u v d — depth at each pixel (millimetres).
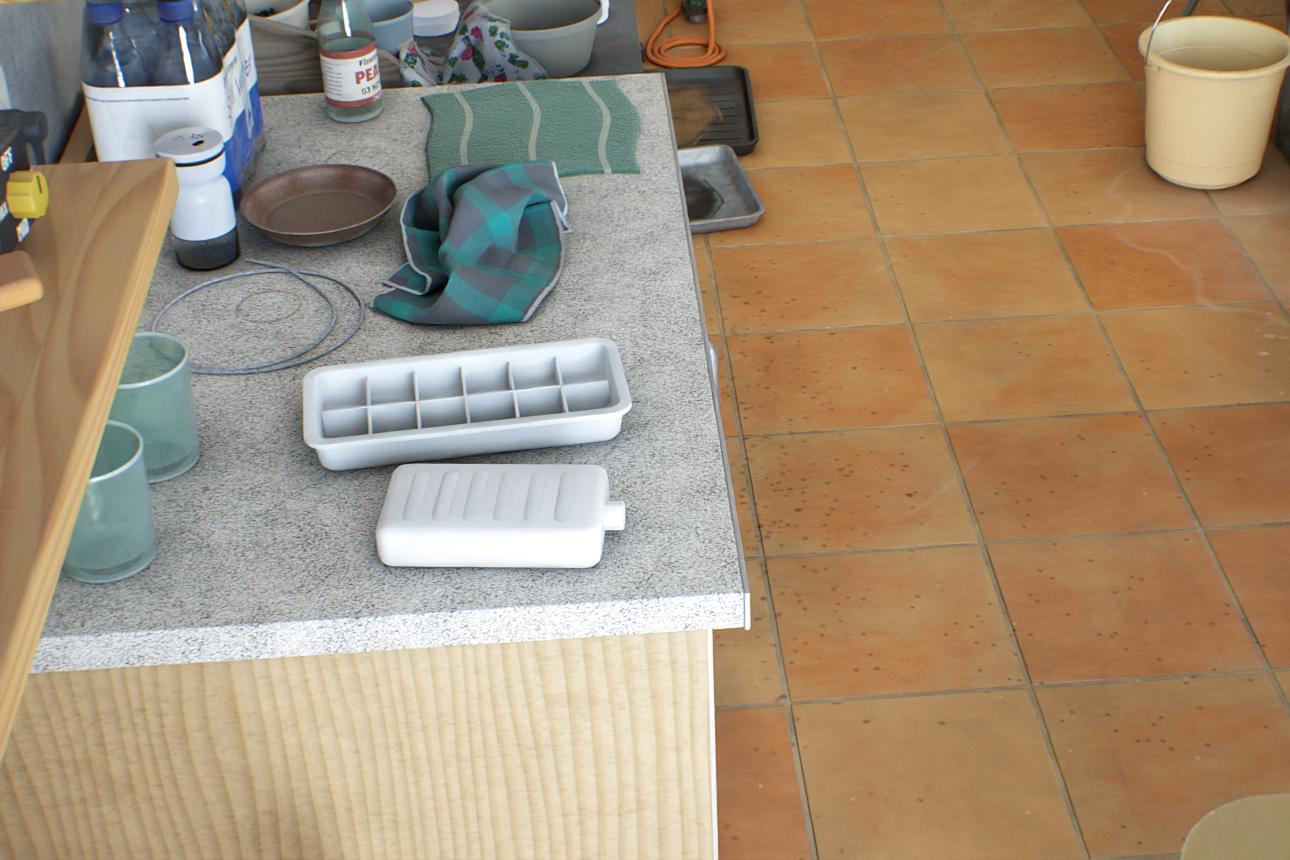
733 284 3630
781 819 2482
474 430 1530
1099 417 3214
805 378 3349
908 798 2504
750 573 2906
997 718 2622
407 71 2204
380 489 1526
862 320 3503
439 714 1450
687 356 1673
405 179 1977
